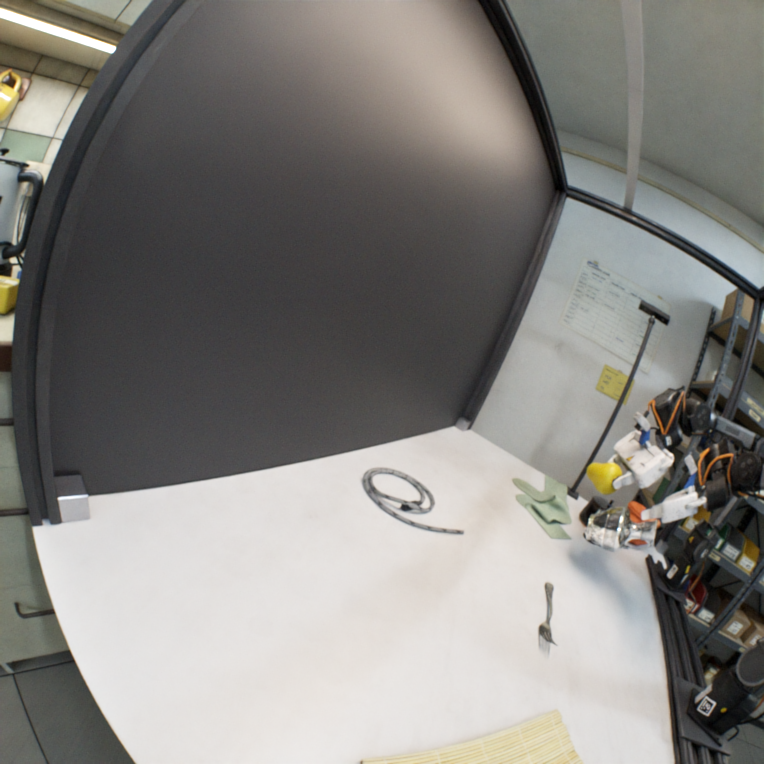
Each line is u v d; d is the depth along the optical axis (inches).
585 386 66.35
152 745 3.85
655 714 7.00
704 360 48.92
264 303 15.44
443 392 38.14
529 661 12.11
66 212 5.83
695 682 8.28
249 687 7.71
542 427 71.78
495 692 9.99
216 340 14.33
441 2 10.54
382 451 30.83
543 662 12.07
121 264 9.35
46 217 5.35
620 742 5.91
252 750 5.29
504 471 38.28
